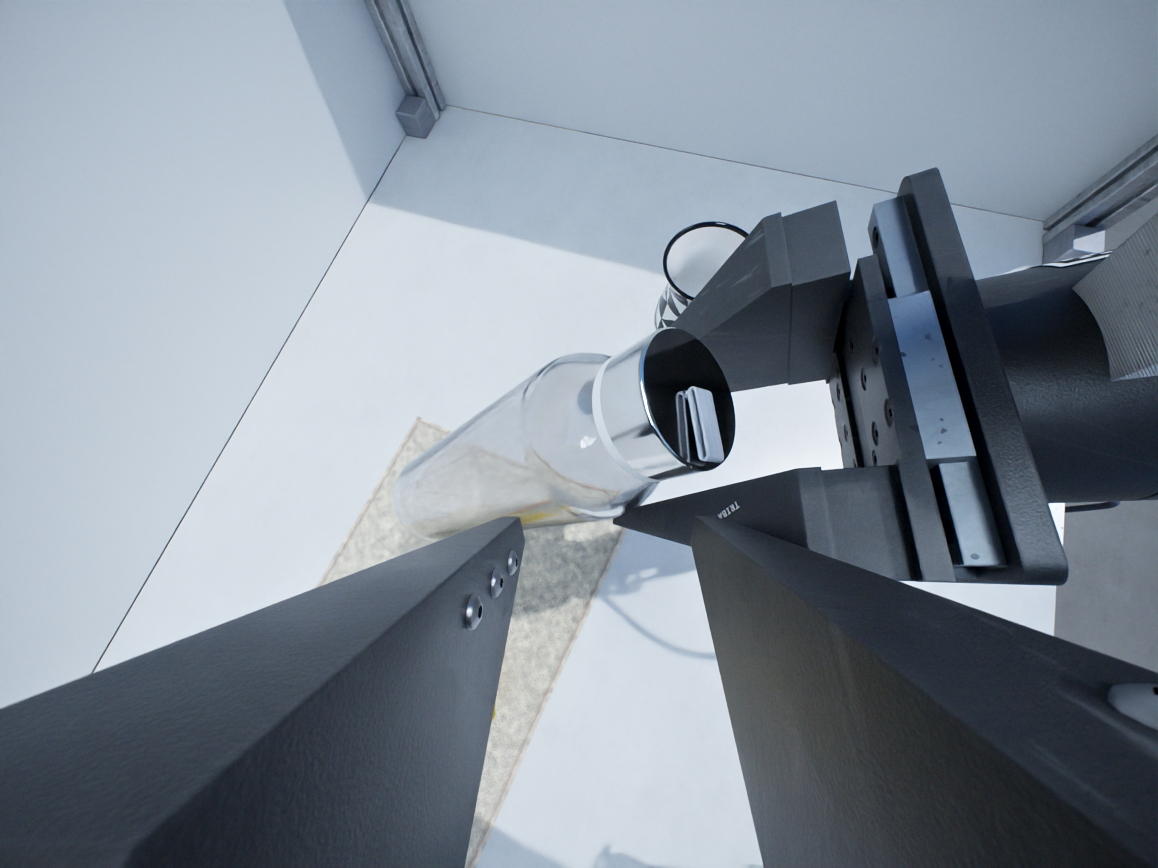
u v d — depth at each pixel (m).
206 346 0.470
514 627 0.440
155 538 0.480
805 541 0.090
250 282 0.495
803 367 0.152
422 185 0.623
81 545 0.416
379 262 0.589
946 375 0.086
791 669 0.052
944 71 0.436
